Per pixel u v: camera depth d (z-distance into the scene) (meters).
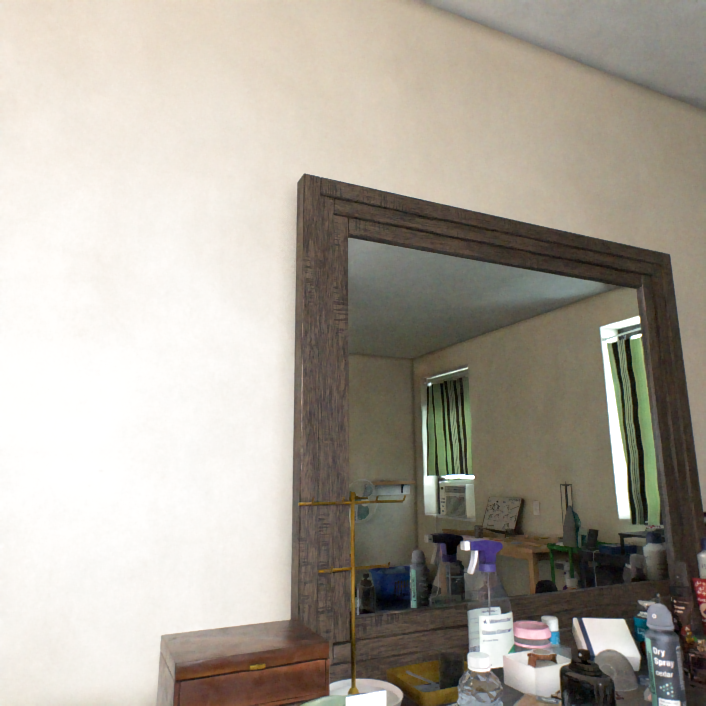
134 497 1.058
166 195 1.193
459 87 1.607
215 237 1.220
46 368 1.038
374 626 1.141
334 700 0.887
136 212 1.160
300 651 0.898
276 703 0.868
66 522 1.005
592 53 1.814
